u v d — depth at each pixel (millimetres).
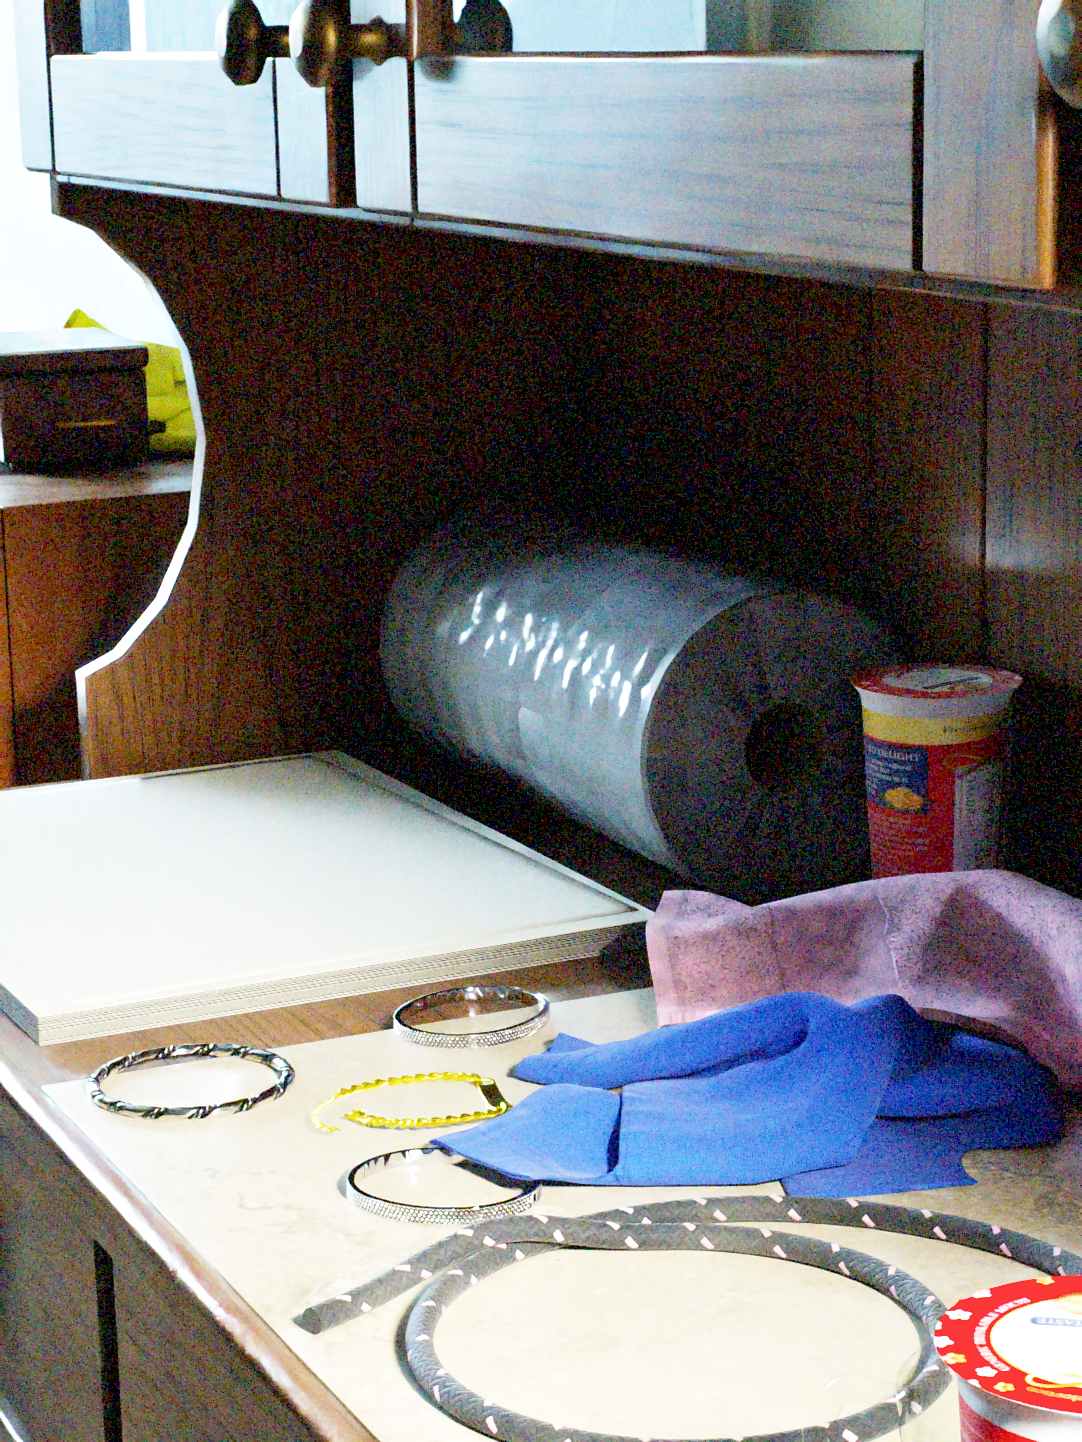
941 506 1362
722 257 913
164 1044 1190
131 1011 1204
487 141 1007
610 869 1423
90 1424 1210
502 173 999
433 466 1633
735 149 858
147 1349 1125
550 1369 891
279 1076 1145
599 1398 872
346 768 1576
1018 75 729
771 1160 1022
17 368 1859
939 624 1374
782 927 1194
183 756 1604
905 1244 977
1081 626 1274
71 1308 1217
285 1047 1178
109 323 2554
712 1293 942
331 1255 977
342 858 1404
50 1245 1237
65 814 1493
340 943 1273
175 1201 1025
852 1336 909
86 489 1800
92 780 1561
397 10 1062
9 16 2722
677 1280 952
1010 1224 991
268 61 1182
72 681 1779
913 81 772
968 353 1329
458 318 1623
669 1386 878
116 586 1779
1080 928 1136
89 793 1534
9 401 1863
